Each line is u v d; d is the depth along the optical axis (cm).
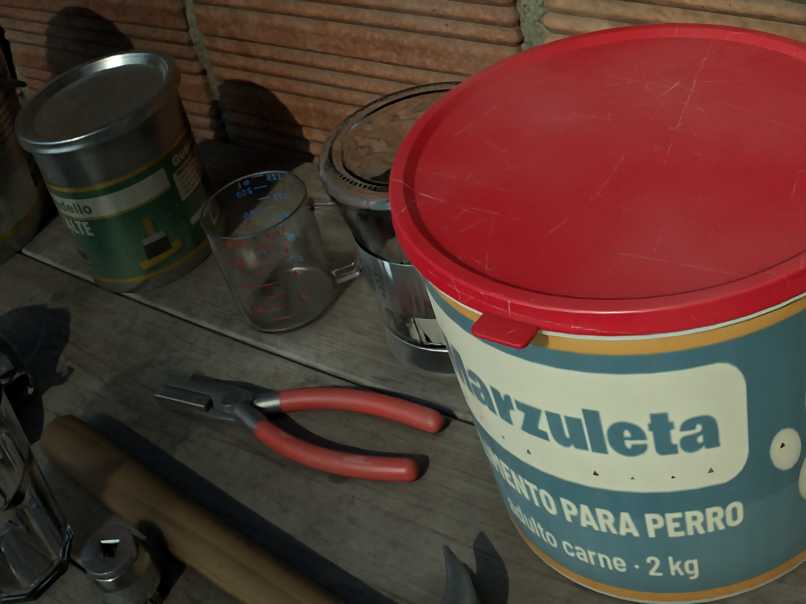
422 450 53.9
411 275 52.9
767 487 42.1
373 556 48.4
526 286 35.4
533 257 36.6
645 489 40.3
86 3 77.9
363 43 67.9
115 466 49.5
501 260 36.5
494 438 42.7
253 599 43.9
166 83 61.2
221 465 52.9
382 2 65.0
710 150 41.6
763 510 43.0
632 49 48.5
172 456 53.3
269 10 69.5
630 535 42.5
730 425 38.8
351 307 63.1
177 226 64.3
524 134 43.0
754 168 40.5
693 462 39.5
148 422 55.3
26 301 64.2
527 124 43.6
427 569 47.8
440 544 49.0
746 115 43.5
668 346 35.4
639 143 42.1
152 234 62.9
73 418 52.7
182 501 48.0
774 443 40.6
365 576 47.4
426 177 40.8
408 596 46.6
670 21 57.9
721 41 48.8
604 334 34.3
